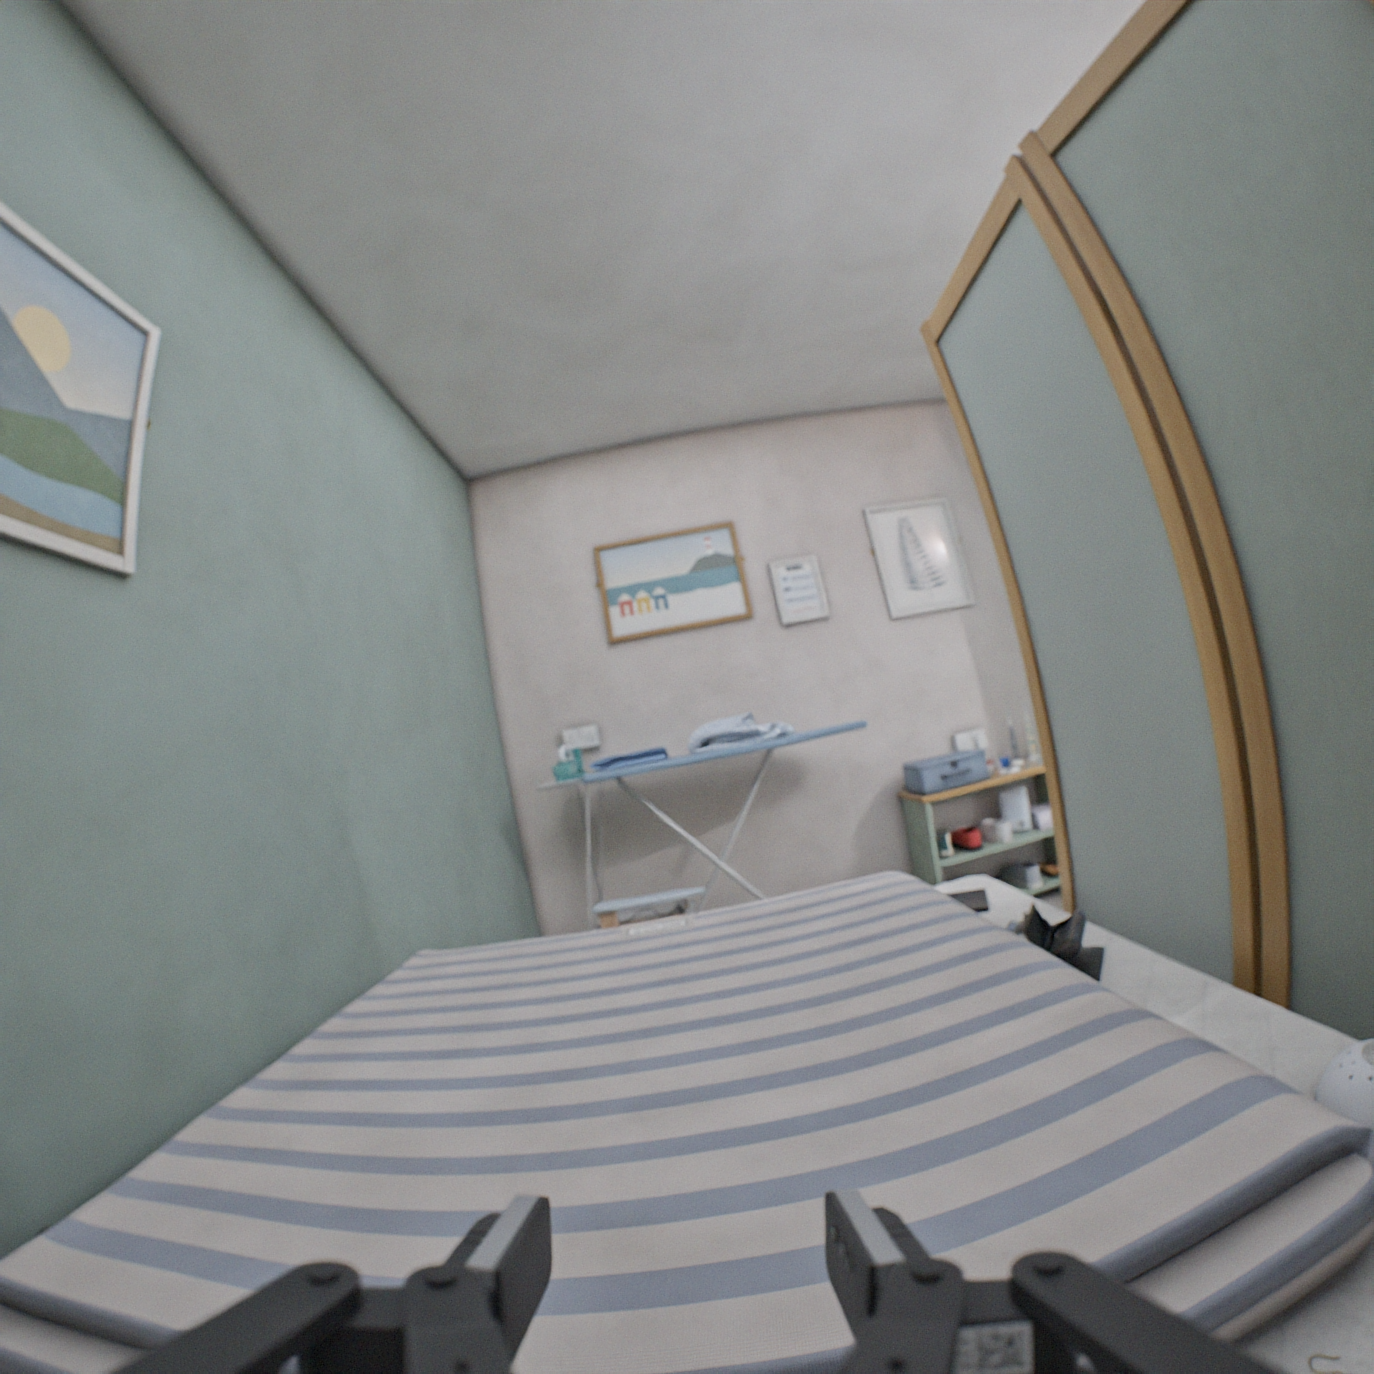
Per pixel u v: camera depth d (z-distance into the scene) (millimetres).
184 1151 391
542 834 2465
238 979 770
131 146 598
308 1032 894
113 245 611
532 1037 656
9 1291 177
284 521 1151
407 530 1852
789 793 2465
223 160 800
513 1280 76
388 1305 61
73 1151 390
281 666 1085
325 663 1258
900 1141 359
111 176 573
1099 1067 364
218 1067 663
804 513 2564
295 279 1204
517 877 2309
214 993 709
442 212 1157
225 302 931
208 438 899
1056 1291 53
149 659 728
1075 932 668
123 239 630
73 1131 402
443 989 860
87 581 616
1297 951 455
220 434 936
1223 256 409
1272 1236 175
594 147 1072
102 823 591
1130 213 489
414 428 2009
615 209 1280
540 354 1838
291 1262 273
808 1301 235
